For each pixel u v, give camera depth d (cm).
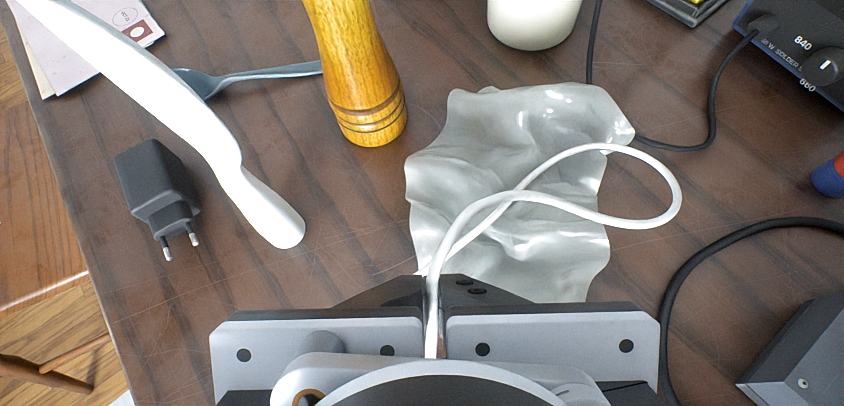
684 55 34.3
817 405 19.8
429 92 34.7
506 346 8.5
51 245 64.5
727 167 29.8
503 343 8.5
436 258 15.3
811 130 30.5
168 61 38.6
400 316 8.9
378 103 28.7
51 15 15.1
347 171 32.1
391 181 31.5
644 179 29.9
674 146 29.4
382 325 8.5
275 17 40.0
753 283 26.4
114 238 31.3
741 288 26.3
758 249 27.2
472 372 5.9
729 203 28.7
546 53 35.5
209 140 19.8
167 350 27.5
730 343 25.0
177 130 20.9
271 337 8.5
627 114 32.3
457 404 5.1
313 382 6.7
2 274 63.1
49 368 84.1
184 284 29.3
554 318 8.6
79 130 36.0
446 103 34.1
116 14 41.1
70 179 33.9
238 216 31.2
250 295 28.6
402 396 5.3
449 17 38.2
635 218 28.8
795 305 25.6
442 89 34.7
